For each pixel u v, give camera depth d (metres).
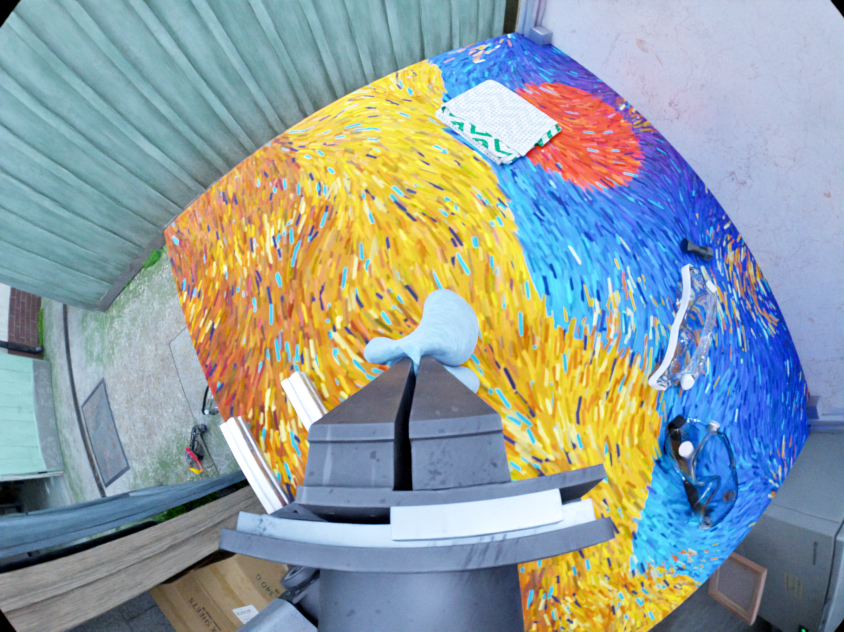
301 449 0.399
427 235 0.444
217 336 0.441
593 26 0.396
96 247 1.107
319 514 0.075
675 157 0.445
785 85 0.151
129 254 1.343
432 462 0.077
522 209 0.441
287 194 0.480
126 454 1.263
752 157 0.293
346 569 0.055
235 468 1.216
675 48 0.290
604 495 0.353
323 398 0.410
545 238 0.430
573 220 0.432
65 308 1.558
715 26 0.190
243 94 1.088
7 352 1.048
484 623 0.050
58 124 0.482
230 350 0.435
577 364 0.393
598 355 0.393
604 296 0.407
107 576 0.300
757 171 0.298
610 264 0.415
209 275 0.464
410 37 1.266
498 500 0.065
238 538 0.058
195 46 0.721
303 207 0.471
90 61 0.416
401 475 0.088
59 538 0.241
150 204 1.217
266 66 1.027
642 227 0.422
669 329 0.389
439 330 0.212
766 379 0.349
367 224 0.455
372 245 0.447
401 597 0.054
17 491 1.198
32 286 0.821
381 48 1.261
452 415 0.086
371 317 0.427
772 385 0.345
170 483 1.216
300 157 0.494
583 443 0.372
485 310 0.417
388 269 0.438
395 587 0.055
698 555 0.303
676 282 0.401
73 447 1.301
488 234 0.437
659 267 0.408
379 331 0.422
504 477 0.072
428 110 0.493
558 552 0.053
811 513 0.383
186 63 0.753
